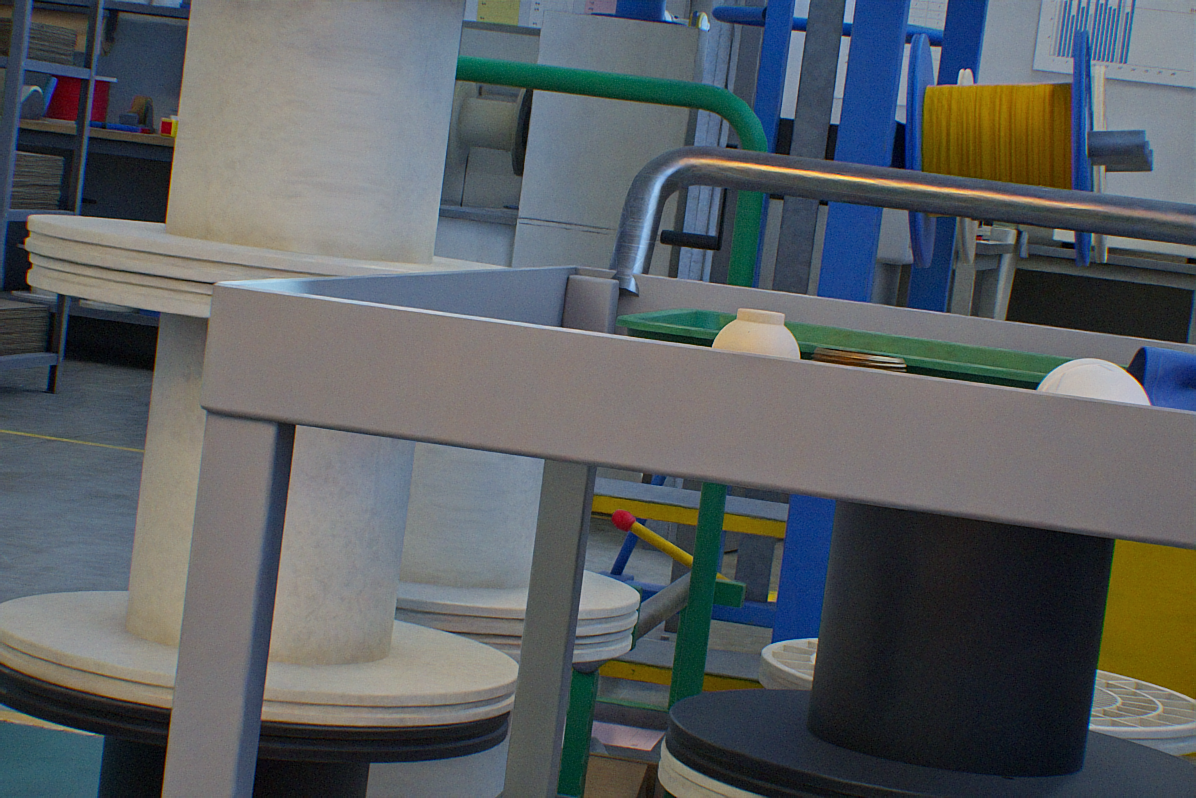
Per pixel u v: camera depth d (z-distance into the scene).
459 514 2.744
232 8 2.220
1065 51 5.652
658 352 1.026
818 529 3.105
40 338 9.189
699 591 3.219
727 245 5.781
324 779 2.268
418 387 1.040
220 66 2.226
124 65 11.052
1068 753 2.178
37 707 2.180
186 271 2.122
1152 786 2.176
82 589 5.533
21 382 9.463
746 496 5.254
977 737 2.138
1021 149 3.194
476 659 2.365
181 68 11.012
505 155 10.805
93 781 3.937
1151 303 10.411
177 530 2.251
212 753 1.063
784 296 1.707
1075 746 2.186
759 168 1.753
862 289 3.085
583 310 1.701
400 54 2.224
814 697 2.222
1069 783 2.148
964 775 2.129
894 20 3.066
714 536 3.214
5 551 5.882
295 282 1.149
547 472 1.709
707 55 7.080
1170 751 2.609
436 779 2.770
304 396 1.047
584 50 7.732
